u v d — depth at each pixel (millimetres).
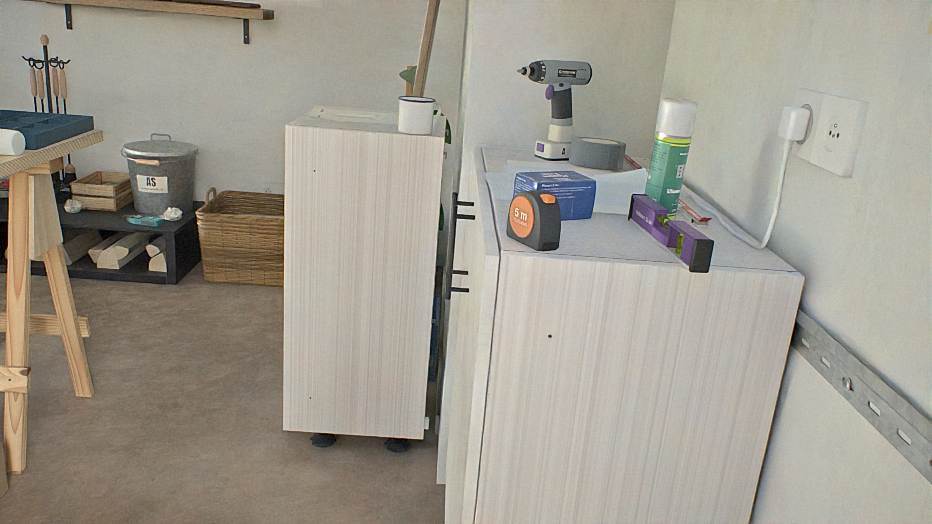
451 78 3418
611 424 995
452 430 1631
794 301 943
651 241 1032
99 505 1794
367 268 1894
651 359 966
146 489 1865
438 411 2212
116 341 2627
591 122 1697
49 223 1917
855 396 823
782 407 996
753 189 1140
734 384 978
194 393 2329
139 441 2060
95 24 3336
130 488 1864
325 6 3320
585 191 1097
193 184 3402
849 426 835
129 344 2613
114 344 2604
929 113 735
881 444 774
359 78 3416
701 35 1433
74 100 3437
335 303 1923
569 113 1562
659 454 1009
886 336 779
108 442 2044
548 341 958
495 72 1662
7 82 3410
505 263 925
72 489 1843
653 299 941
